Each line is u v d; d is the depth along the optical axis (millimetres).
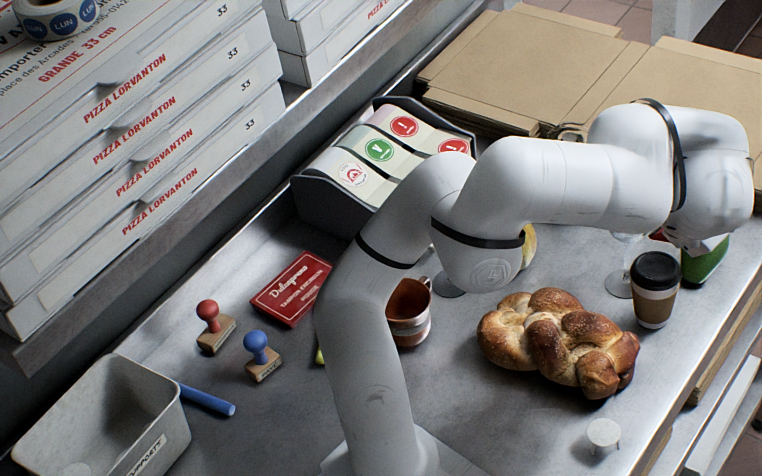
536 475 1284
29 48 852
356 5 1044
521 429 1334
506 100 1743
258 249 1637
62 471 1346
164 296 1508
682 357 1378
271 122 997
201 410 1428
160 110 868
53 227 819
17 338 842
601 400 1348
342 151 1588
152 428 1292
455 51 1862
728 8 3047
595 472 1275
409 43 1817
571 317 1360
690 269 1443
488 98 1753
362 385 1065
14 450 1287
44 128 776
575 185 940
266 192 1634
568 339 1351
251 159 994
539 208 940
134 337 1471
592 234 1559
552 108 1711
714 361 1722
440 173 1041
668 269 1350
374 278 1138
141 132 860
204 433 1400
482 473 1285
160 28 846
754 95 1663
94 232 857
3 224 782
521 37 1864
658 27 3063
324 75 1041
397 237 1107
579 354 1345
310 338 1492
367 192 1558
